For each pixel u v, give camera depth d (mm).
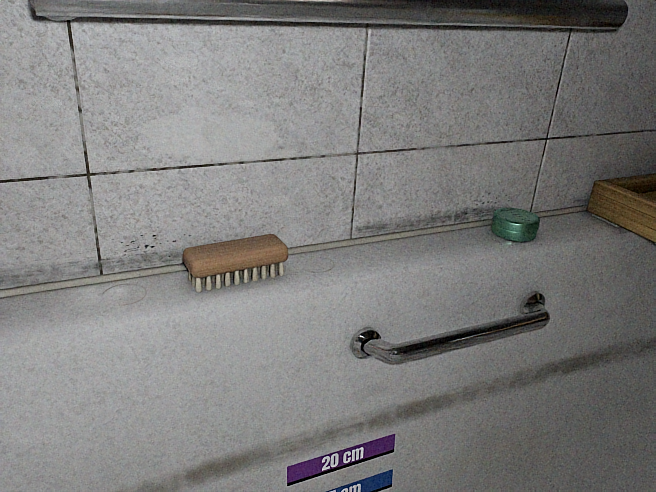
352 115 553
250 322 513
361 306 560
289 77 511
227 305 499
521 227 631
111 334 461
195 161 507
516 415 723
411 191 621
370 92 551
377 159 586
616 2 538
